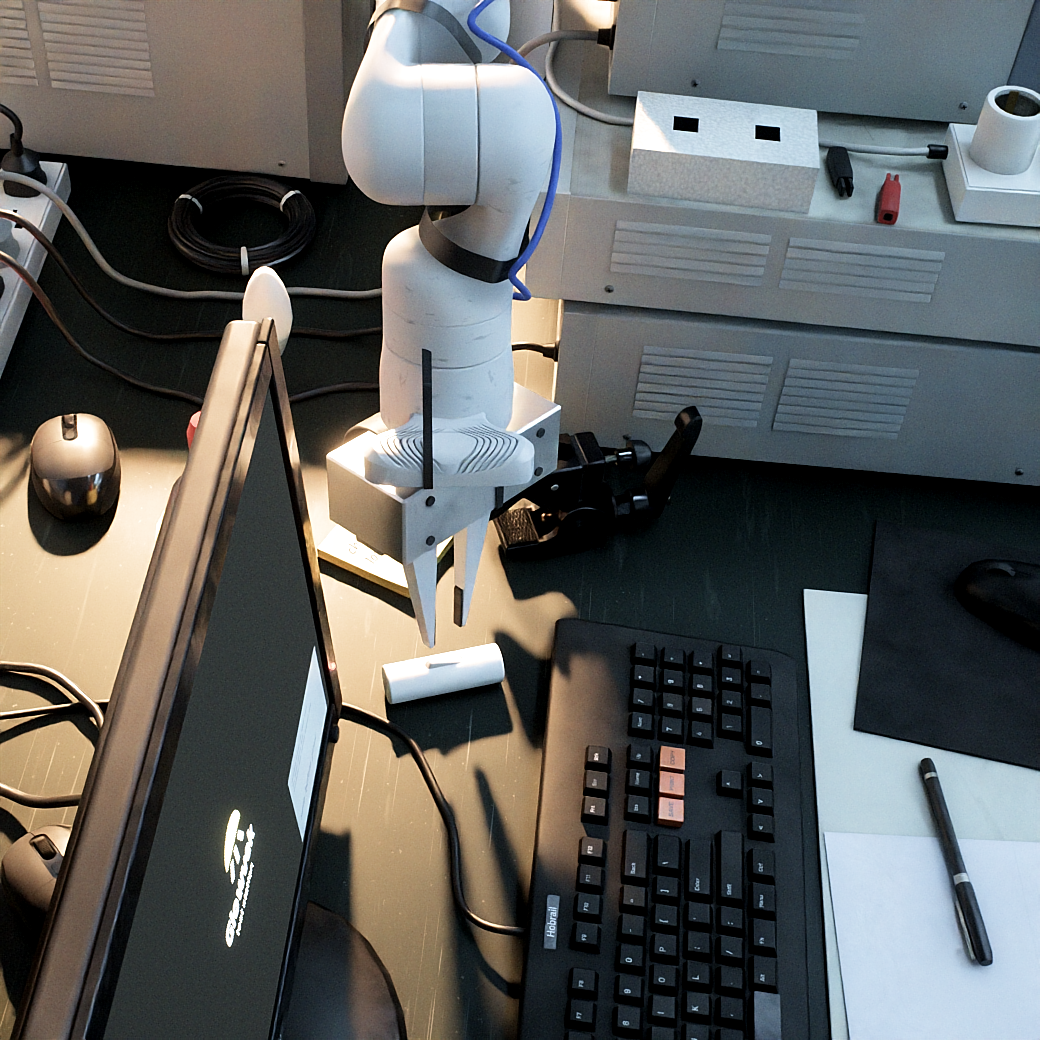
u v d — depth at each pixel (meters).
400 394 0.879
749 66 1.069
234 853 0.742
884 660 1.093
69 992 0.539
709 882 0.946
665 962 0.915
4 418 1.199
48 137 1.380
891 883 0.981
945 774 1.038
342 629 1.088
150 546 1.126
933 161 1.080
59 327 1.199
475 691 1.062
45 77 1.335
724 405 1.160
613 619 1.110
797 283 1.070
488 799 1.007
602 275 1.077
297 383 1.244
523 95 0.784
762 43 1.056
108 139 1.377
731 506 1.188
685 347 1.123
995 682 1.086
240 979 0.764
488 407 0.884
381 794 1.005
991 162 1.020
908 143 1.092
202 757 0.678
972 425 1.162
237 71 1.318
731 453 1.199
